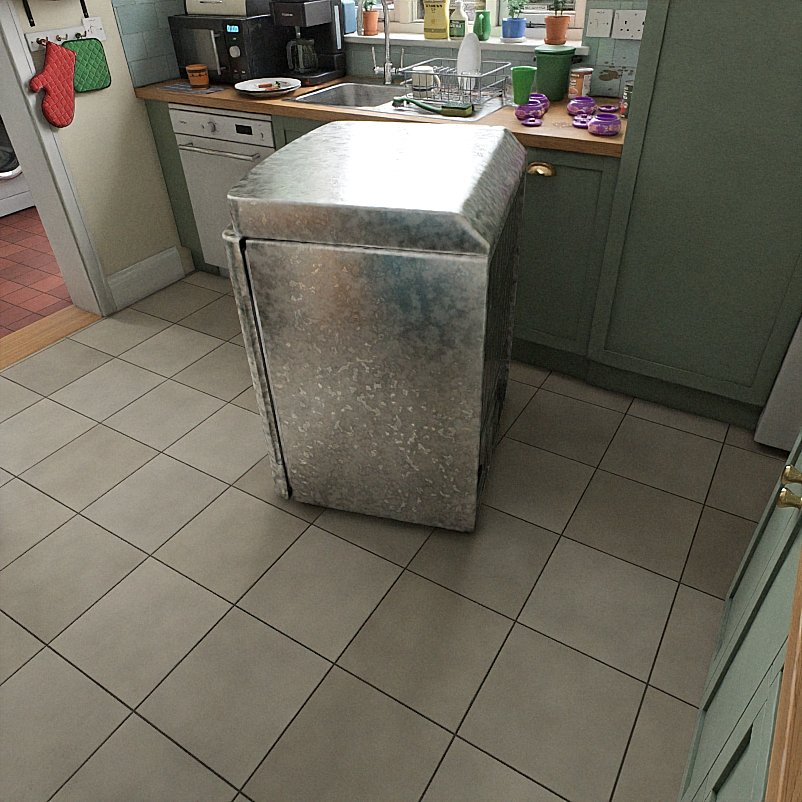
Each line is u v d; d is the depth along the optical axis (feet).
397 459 5.638
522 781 4.325
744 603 3.755
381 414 5.372
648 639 5.154
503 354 6.799
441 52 8.605
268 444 6.003
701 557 5.804
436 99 7.673
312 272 4.719
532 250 7.330
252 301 5.100
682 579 5.616
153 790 4.349
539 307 7.683
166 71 9.580
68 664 5.130
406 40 8.689
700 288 6.486
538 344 8.218
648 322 6.978
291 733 4.632
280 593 5.623
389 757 4.477
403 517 6.077
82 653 5.205
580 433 7.273
